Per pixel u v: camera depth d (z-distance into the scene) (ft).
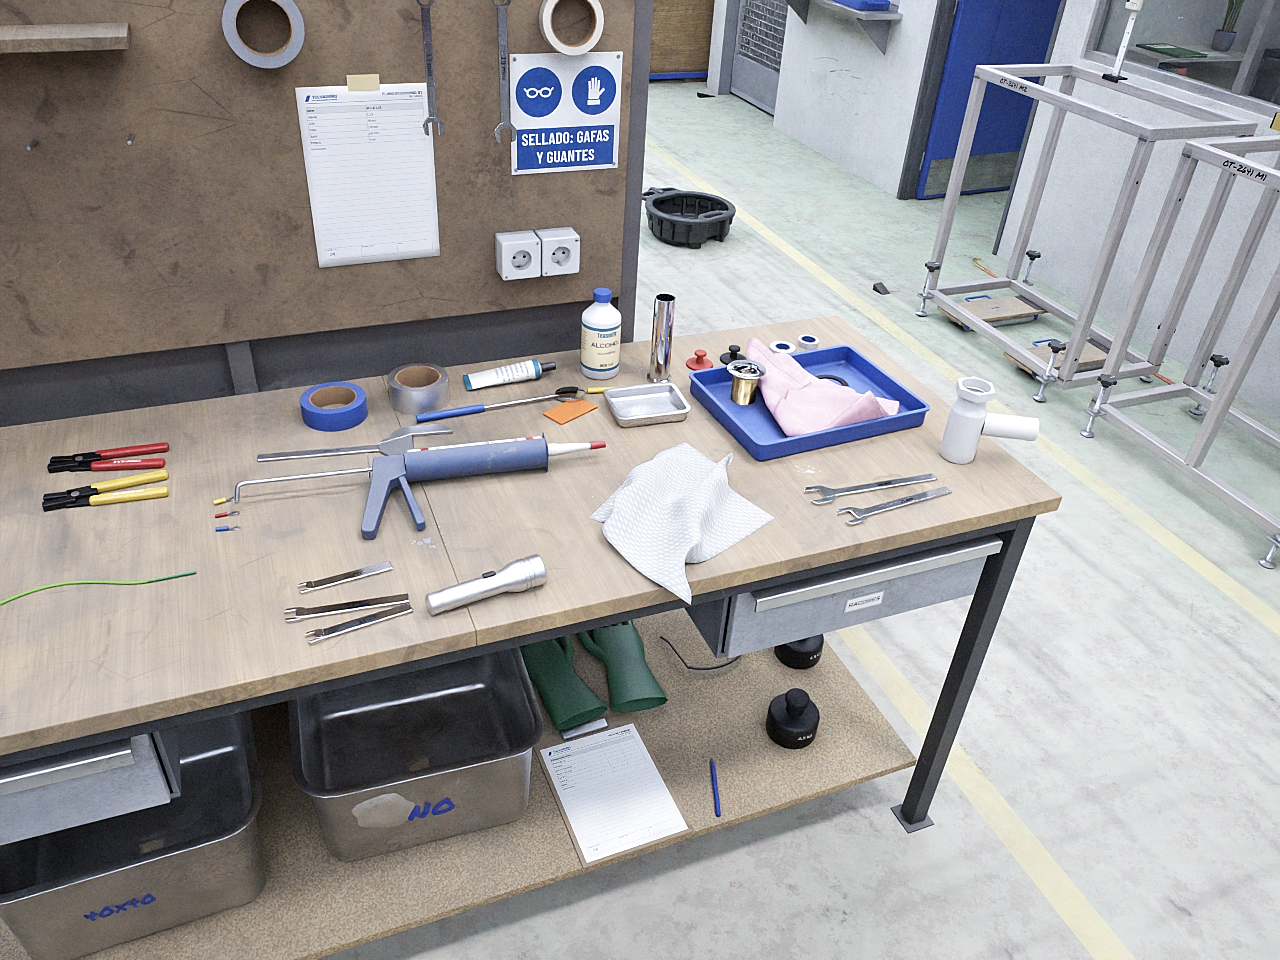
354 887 5.707
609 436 5.540
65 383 5.474
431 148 5.340
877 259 15.946
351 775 6.332
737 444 5.546
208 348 5.674
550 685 6.981
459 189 5.530
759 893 6.469
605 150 5.720
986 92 17.828
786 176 19.333
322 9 4.769
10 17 4.317
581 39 5.321
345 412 5.384
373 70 5.012
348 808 5.454
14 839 4.049
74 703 3.741
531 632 4.333
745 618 5.054
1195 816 7.166
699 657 7.423
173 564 4.435
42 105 4.548
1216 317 11.552
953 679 6.185
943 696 6.317
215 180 5.018
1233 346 12.641
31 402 5.460
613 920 6.254
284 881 5.712
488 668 6.916
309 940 5.427
